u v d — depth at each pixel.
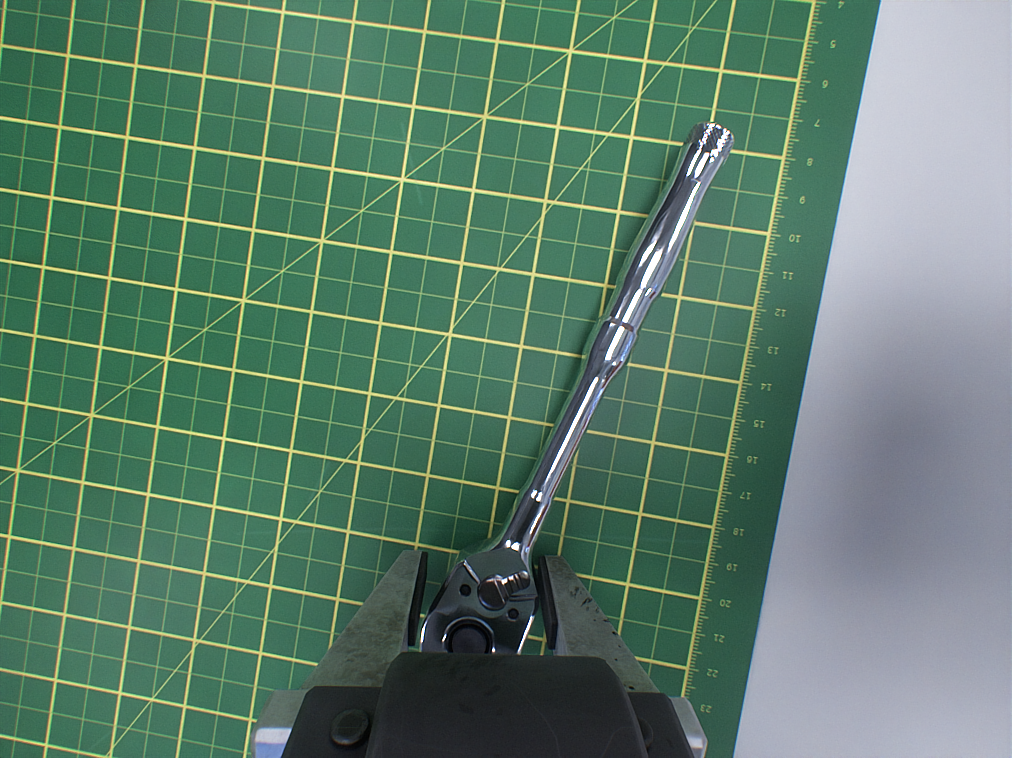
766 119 0.171
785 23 0.170
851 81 0.169
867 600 0.177
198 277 0.186
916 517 0.175
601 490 0.179
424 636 0.157
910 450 0.175
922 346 0.173
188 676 0.191
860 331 0.174
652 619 0.180
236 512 0.188
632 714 0.064
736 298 0.174
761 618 0.180
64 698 0.195
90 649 0.193
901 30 0.170
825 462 0.177
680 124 0.173
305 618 0.188
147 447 0.189
